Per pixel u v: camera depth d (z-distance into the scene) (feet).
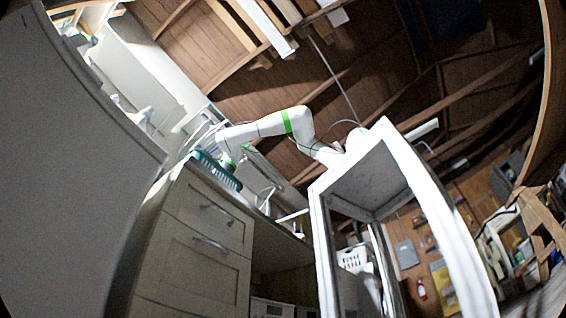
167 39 5.351
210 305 1.481
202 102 6.241
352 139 2.519
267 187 6.422
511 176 6.654
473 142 11.103
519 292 1.493
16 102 0.438
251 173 6.012
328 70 7.630
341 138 9.414
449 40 7.406
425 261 8.902
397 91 9.055
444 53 8.085
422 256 9.233
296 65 7.204
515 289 1.653
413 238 10.375
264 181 6.241
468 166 10.535
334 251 1.588
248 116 7.668
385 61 8.061
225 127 4.998
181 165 2.124
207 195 2.250
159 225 1.513
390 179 2.109
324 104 8.325
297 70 7.312
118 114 1.495
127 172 1.415
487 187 8.456
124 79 3.212
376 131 1.671
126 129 1.559
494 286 4.245
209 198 2.256
